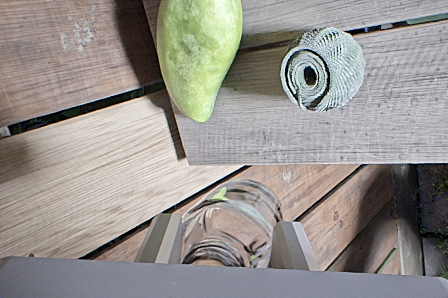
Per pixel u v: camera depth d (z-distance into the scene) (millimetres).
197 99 442
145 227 534
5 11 387
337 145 432
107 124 476
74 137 448
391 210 1145
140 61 502
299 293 93
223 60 408
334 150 436
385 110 395
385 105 393
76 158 451
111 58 472
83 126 455
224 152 503
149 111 519
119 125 488
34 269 90
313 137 441
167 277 93
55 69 426
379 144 411
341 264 940
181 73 420
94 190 470
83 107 1731
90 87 456
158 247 130
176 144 555
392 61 375
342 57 349
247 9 417
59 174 438
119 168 492
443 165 1217
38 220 425
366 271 1046
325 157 444
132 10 489
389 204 1135
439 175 1226
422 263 1421
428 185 1262
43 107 419
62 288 85
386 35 368
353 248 981
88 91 454
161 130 535
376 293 96
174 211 566
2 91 390
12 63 395
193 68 413
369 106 401
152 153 527
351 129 418
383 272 1131
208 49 397
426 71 365
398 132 398
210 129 499
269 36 418
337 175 897
